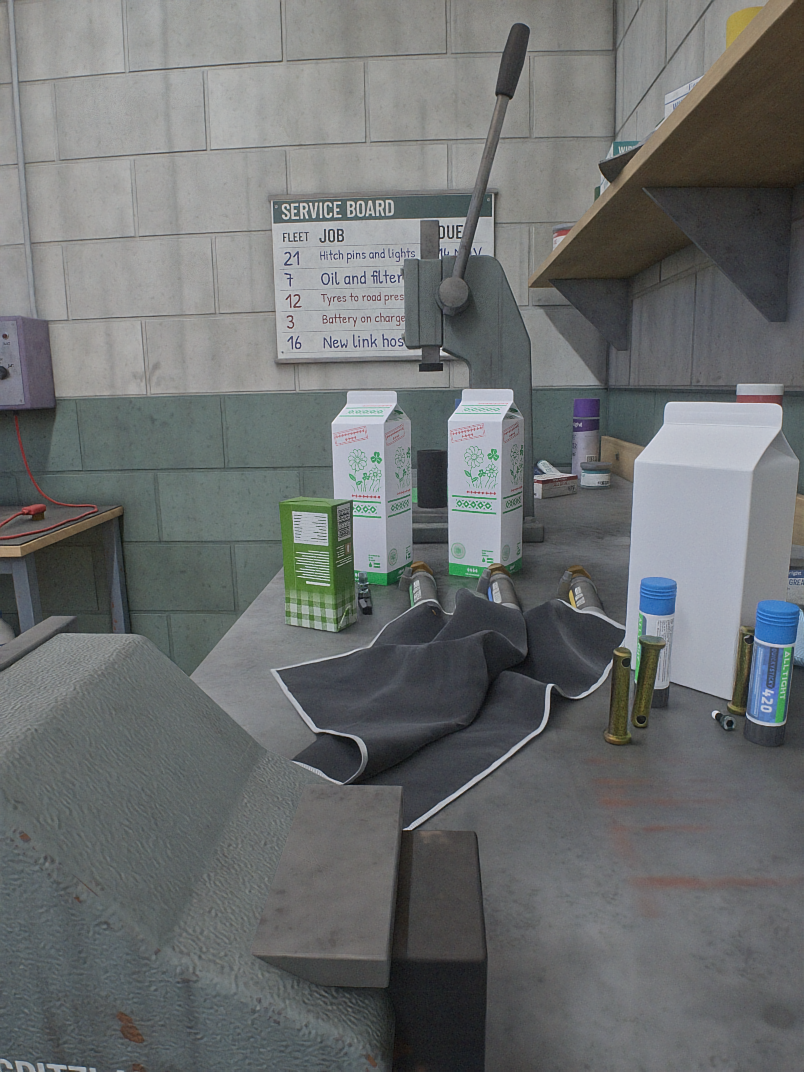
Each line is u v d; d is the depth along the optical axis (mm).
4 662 219
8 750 169
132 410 2072
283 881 199
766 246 925
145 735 212
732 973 274
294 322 1982
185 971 161
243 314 2002
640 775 422
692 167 829
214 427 2072
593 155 1864
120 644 240
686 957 283
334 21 1821
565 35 1802
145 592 2192
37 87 1888
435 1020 188
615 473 1836
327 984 173
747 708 461
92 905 158
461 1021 187
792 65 546
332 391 2037
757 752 443
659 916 307
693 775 421
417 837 234
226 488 2109
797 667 575
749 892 319
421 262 1016
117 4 1833
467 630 589
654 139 769
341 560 680
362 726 470
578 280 1744
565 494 1504
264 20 1828
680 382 1391
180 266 1977
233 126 1891
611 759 442
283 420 2057
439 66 1834
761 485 494
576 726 486
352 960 171
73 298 2010
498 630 578
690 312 1326
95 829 172
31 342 1934
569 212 1899
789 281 938
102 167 1928
